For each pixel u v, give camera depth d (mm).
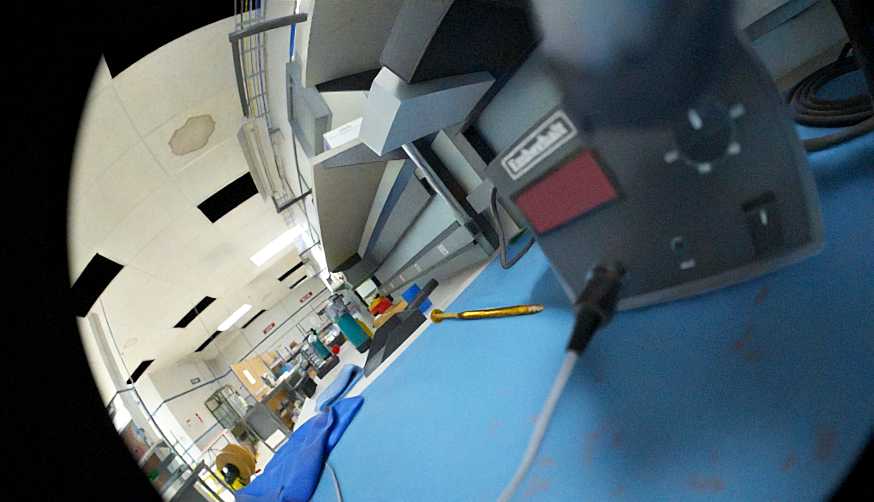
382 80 230
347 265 1585
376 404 193
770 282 56
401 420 145
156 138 609
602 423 67
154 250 1005
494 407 111
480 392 130
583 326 76
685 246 74
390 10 291
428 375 192
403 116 268
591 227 95
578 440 66
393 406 172
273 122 1787
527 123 445
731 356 51
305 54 255
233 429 2686
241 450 1041
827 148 53
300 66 857
